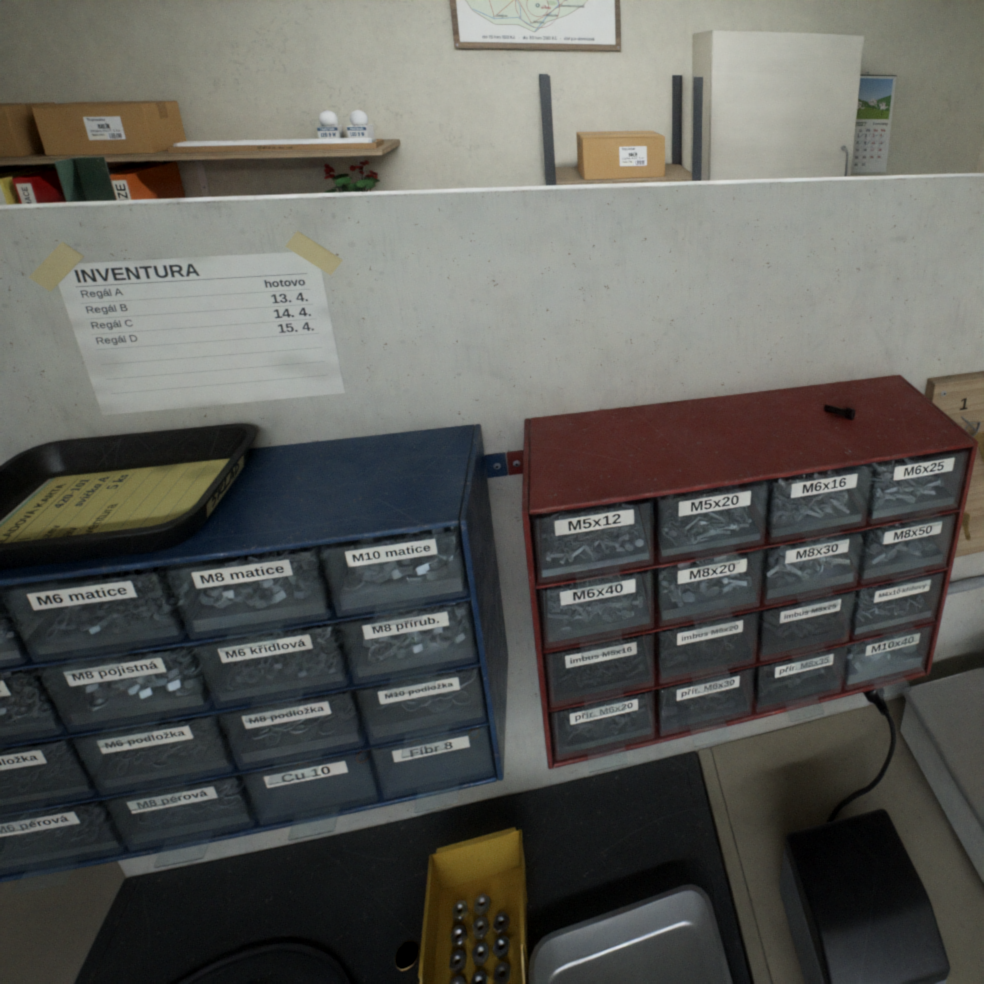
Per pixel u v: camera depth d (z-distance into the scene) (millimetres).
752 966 663
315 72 2145
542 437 618
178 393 558
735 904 717
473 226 577
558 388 651
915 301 728
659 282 641
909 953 589
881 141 2750
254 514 503
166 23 1994
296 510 509
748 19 2449
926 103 2755
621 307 639
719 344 682
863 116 2691
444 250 577
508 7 2220
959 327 757
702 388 694
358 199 545
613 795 831
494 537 691
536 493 537
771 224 651
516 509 686
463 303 598
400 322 589
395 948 671
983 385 774
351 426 609
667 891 695
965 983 647
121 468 551
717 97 2213
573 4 2269
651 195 609
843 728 922
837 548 619
